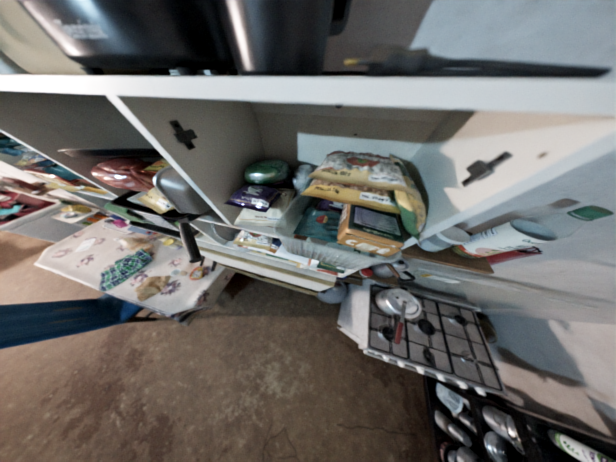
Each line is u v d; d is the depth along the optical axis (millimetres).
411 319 990
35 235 1711
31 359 1408
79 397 1244
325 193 229
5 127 277
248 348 1468
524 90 77
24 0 120
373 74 110
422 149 295
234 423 1153
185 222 364
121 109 158
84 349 1460
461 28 185
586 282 566
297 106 295
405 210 175
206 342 1500
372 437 1110
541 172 107
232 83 109
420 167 277
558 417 898
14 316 936
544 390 978
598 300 657
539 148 110
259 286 1897
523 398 1042
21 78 157
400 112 261
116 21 123
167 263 1344
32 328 915
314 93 102
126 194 443
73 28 127
